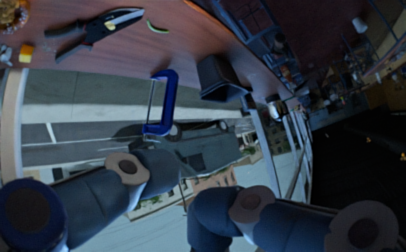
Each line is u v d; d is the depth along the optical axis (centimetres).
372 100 588.1
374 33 185.8
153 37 36.8
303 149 386.4
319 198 380.0
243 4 137.3
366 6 109.6
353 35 206.6
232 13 149.2
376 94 561.8
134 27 31.1
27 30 15.2
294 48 252.8
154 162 5.4
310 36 214.0
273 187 136.8
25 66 22.6
